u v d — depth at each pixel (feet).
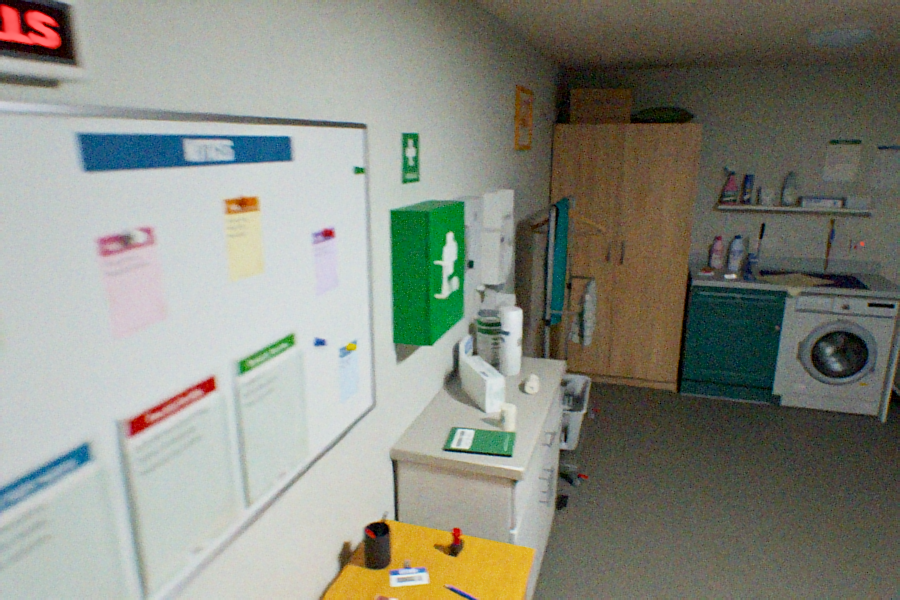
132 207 2.833
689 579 8.704
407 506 6.395
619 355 15.368
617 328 15.218
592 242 14.896
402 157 5.937
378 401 5.867
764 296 13.782
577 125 14.348
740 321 14.062
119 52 2.745
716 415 13.917
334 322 4.807
